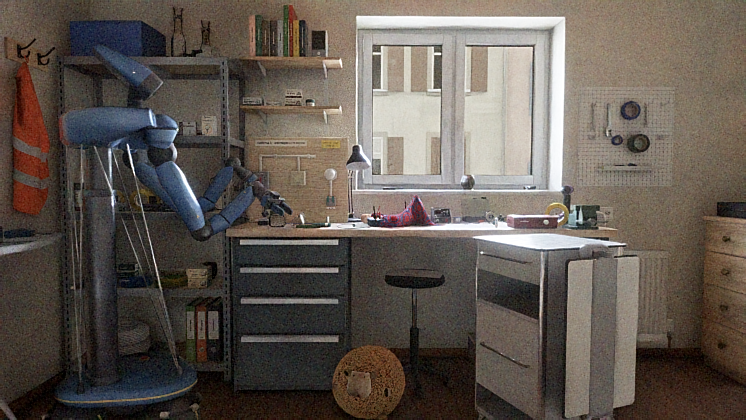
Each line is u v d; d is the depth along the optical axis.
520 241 2.069
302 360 2.626
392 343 3.234
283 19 3.119
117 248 3.188
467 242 3.202
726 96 3.165
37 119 2.438
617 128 3.149
